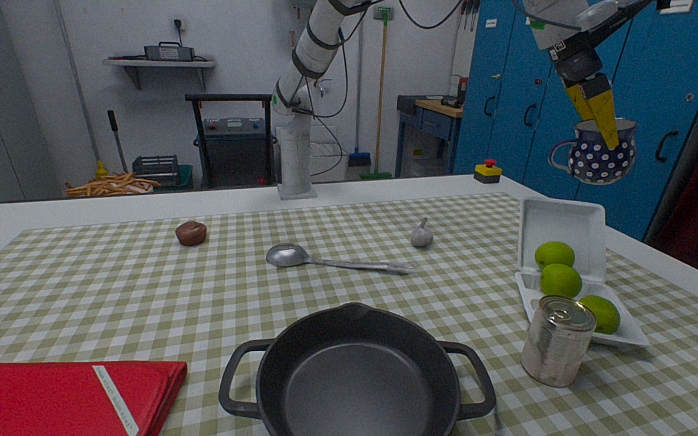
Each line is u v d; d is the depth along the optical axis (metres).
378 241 0.901
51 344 0.560
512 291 0.727
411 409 0.472
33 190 2.120
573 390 0.514
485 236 0.946
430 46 2.964
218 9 2.441
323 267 0.785
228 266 0.776
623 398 0.505
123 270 0.750
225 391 0.436
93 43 2.323
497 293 0.720
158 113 2.595
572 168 0.610
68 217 0.969
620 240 0.952
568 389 0.516
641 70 1.207
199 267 0.769
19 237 0.860
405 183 1.314
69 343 0.563
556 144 0.600
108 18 2.293
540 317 0.506
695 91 1.071
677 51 1.105
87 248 0.825
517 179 1.799
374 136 3.150
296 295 0.692
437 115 2.483
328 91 2.877
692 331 0.636
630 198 1.280
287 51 2.671
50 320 0.608
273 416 0.429
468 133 2.147
